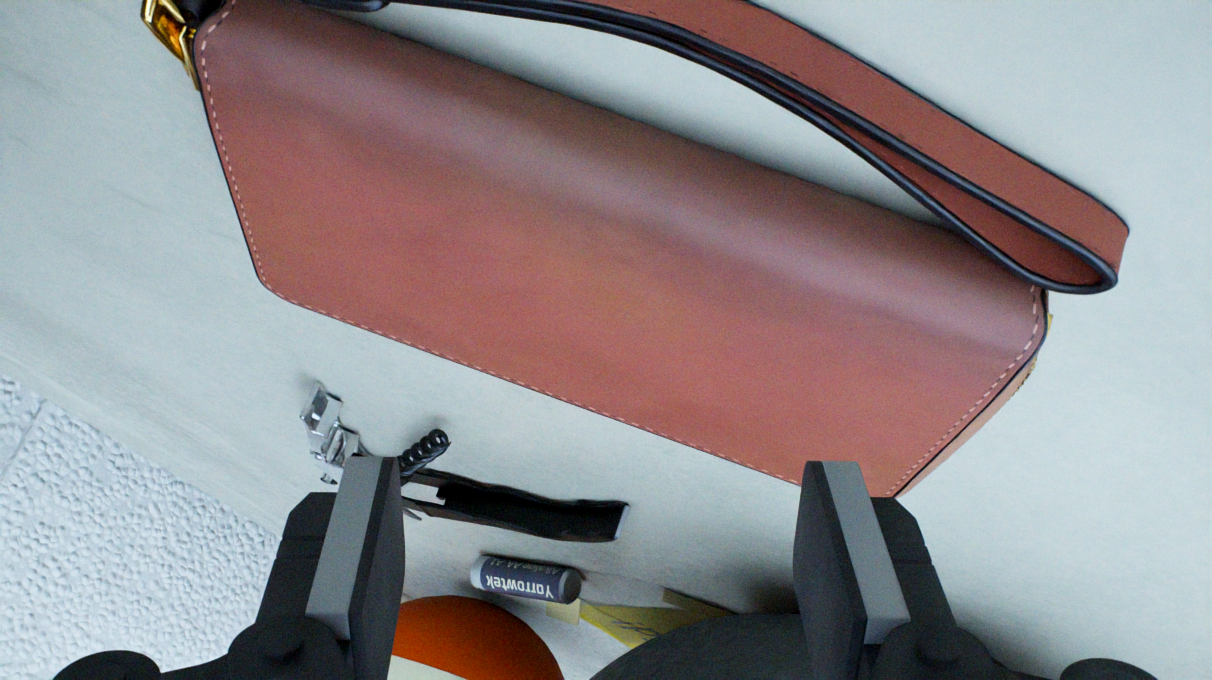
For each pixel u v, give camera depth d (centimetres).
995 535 35.1
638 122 23.2
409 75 22.7
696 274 23.9
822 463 17.9
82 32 27.6
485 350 30.2
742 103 22.3
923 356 23.8
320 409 43.7
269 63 23.0
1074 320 24.8
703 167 22.6
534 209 23.9
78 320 45.2
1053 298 24.3
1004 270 22.5
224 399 47.7
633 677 41.4
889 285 22.6
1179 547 32.0
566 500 44.8
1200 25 17.5
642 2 19.6
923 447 27.1
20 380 55.1
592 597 55.3
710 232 22.8
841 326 23.8
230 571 73.5
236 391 46.4
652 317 25.9
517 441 41.2
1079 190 21.2
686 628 43.9
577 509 44.4
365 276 28.7
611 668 43.7
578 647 65.0
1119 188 21.0
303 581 16.2
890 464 28.4
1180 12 17.4
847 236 22.4
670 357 27.2
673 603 51.6
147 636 69.9
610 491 42.4
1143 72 18.6
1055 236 20.8
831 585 16.5
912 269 22.4
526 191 23.4
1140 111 19.3
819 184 23.6
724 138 23.3
